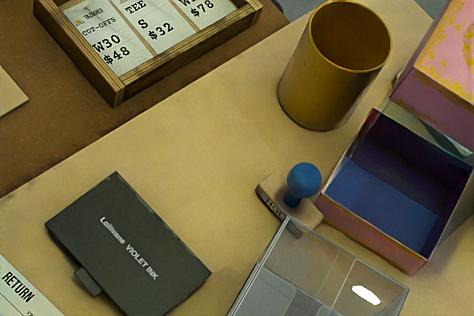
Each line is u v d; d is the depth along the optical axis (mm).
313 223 688
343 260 699
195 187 700
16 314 618
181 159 709
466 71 540
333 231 710
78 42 800
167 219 681
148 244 651
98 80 800
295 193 658
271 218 702
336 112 725
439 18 563
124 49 830
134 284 634
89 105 806
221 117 737
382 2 842
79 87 812
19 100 786
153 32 847
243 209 700
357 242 710
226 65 764
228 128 734
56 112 794
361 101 779
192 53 838
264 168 723
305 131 750
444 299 703
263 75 768
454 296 707
